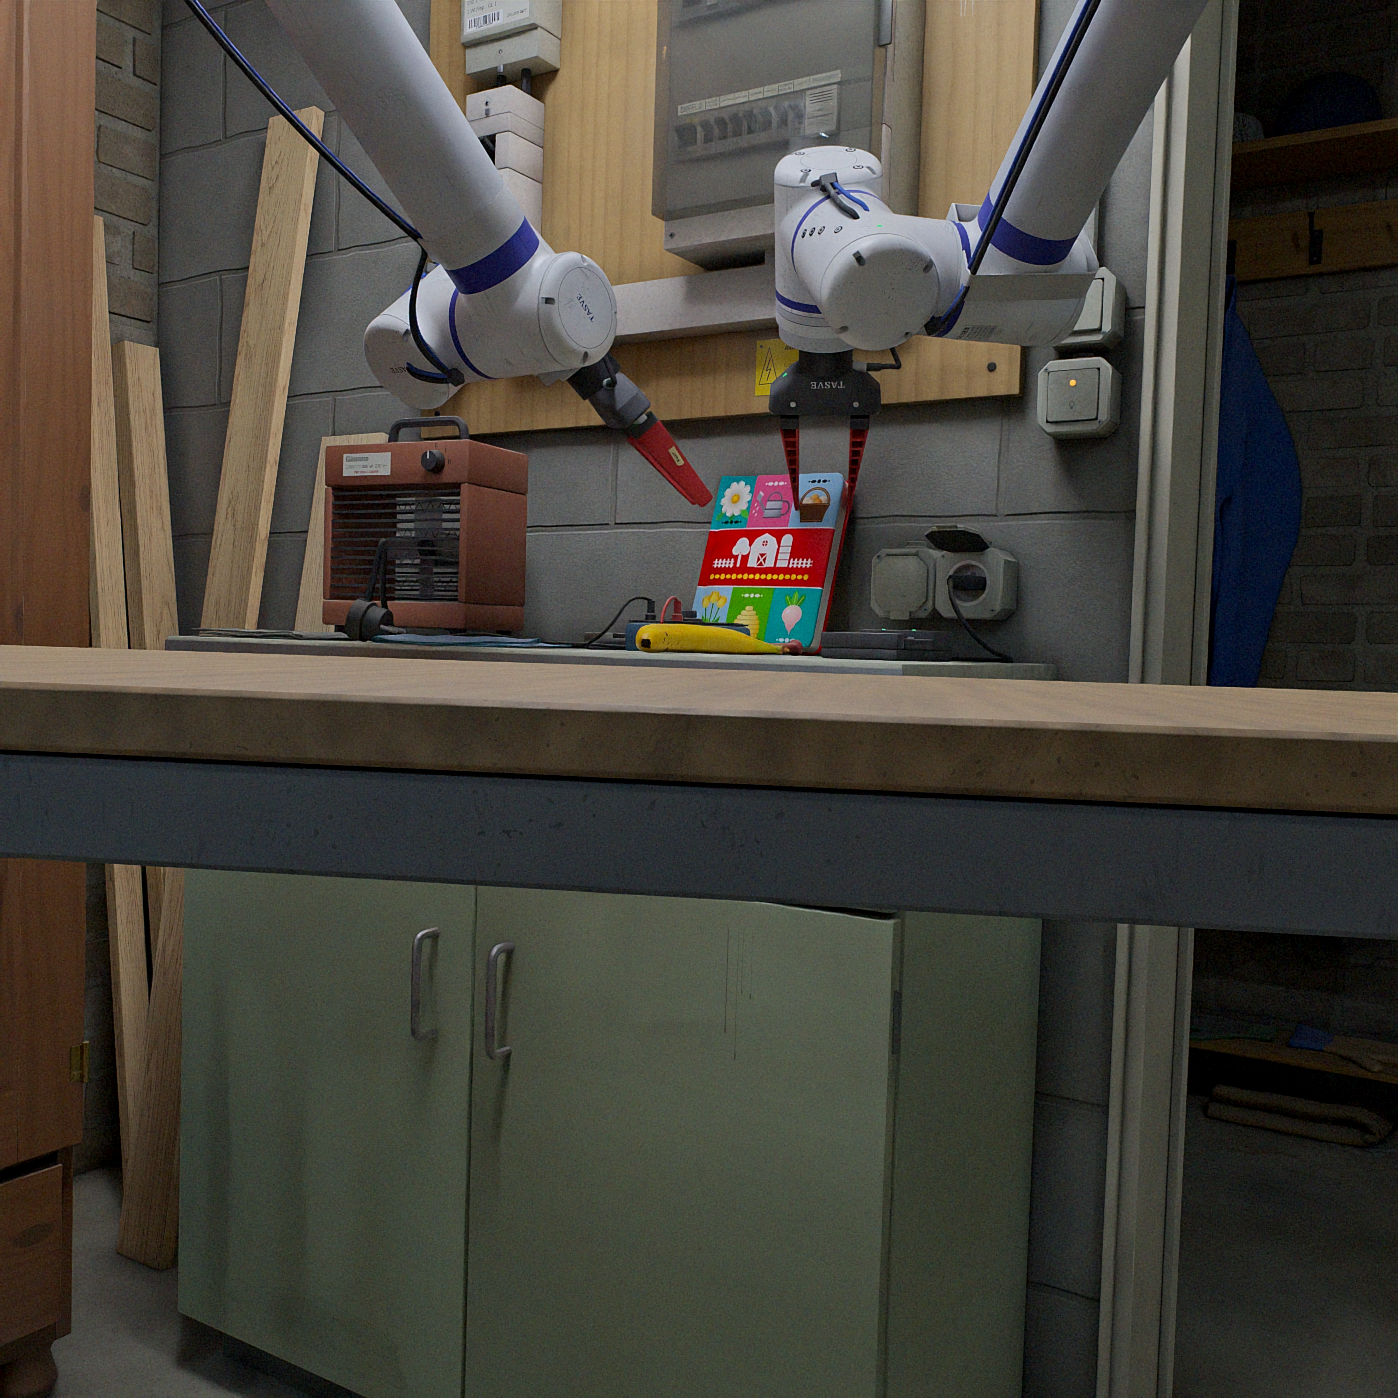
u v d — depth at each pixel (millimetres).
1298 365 2567
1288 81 2565
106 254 2041
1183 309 1312
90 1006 2078
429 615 1550
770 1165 1108
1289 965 2596
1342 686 2540
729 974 1126
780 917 1099
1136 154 1313
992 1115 1264
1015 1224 1342
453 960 1291
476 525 1542
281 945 1421
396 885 1330
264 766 304
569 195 1660
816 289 1146
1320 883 269
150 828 306
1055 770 275
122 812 306
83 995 1451
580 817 291
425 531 1630
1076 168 1059
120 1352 1575
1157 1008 1367
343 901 1370
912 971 1077
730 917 1124
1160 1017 1381
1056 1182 1375
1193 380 1364
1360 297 2511
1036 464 1372
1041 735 275
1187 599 1391
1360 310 2508
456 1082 1292
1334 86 2363
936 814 280
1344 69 2513
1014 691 480
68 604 1413
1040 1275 1386
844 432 1486
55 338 1386
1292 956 2593
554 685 394
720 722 284
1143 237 1311
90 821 308
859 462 1410
